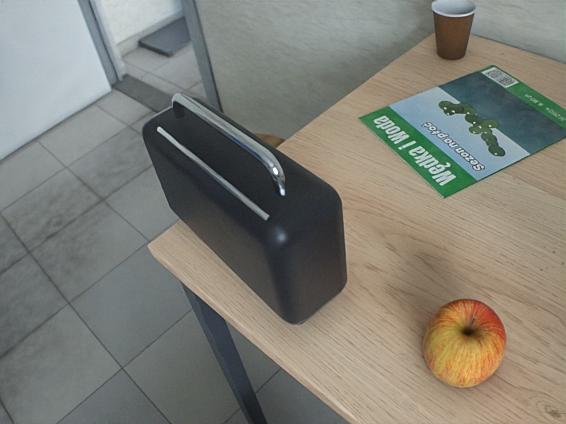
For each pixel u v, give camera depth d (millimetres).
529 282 515
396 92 796
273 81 1481
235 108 1735
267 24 1344
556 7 763
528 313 489
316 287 476
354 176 671
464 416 427
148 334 1426
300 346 504
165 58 2639
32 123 2226
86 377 1347
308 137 744
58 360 1398
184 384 1299
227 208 452
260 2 1309
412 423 431
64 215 1850
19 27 1990
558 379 434
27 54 2069
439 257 557
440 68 831
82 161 2080
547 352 456
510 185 618
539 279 515
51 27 2094
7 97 2085
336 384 470
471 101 749
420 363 472
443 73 819
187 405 1255
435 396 446
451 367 414
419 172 654
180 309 1474
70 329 1472
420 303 519
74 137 2225
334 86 1300
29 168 2110
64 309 1530
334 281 493
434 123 722
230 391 1268
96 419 1253
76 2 2126
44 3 2023
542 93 746
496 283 521
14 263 1707
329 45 1222
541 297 499
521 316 488
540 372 443
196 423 1217
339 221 449
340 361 486
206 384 1291
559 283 507
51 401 1304
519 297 504
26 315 1532
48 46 2123
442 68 830
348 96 806
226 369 828
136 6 2679
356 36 1139
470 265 543
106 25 2377
